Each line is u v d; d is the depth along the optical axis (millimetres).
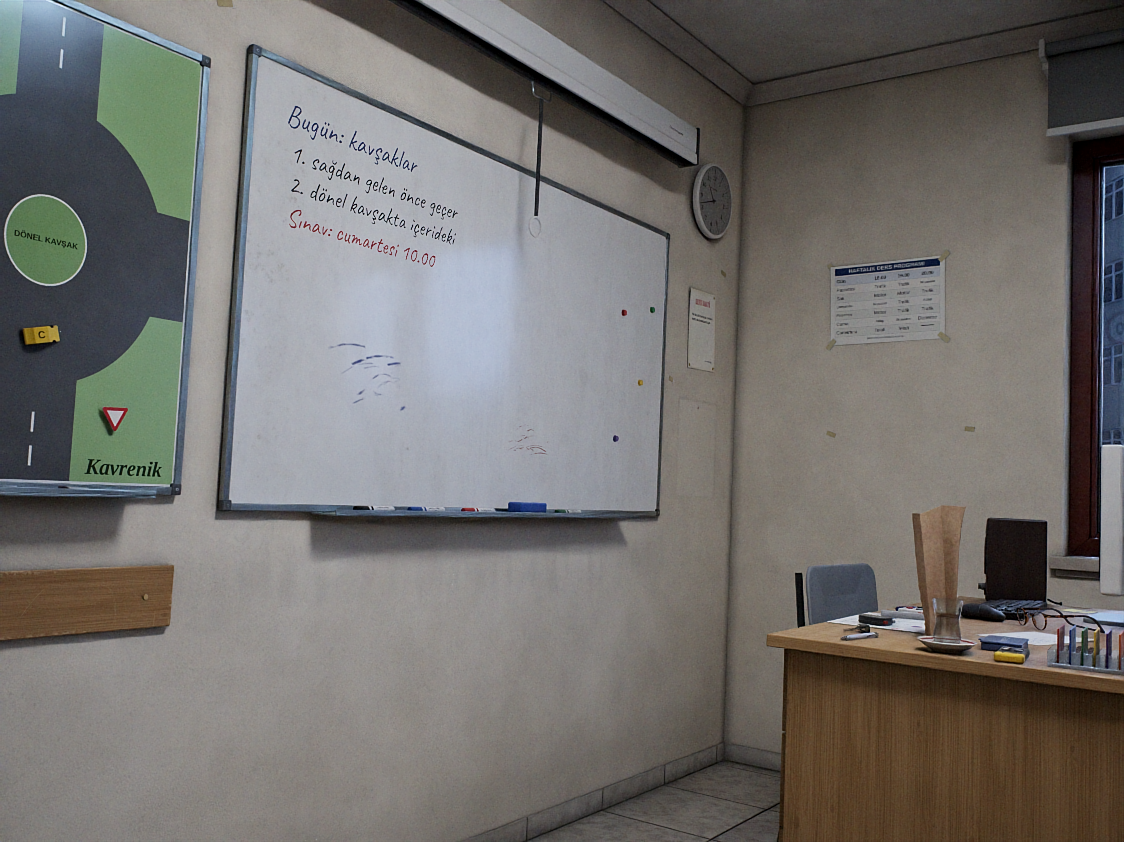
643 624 3537
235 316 2166
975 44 3633
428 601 2668
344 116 2420
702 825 3208
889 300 3778
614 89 3131
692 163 3564
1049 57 3345
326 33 2396
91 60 1914
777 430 3997
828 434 3874
